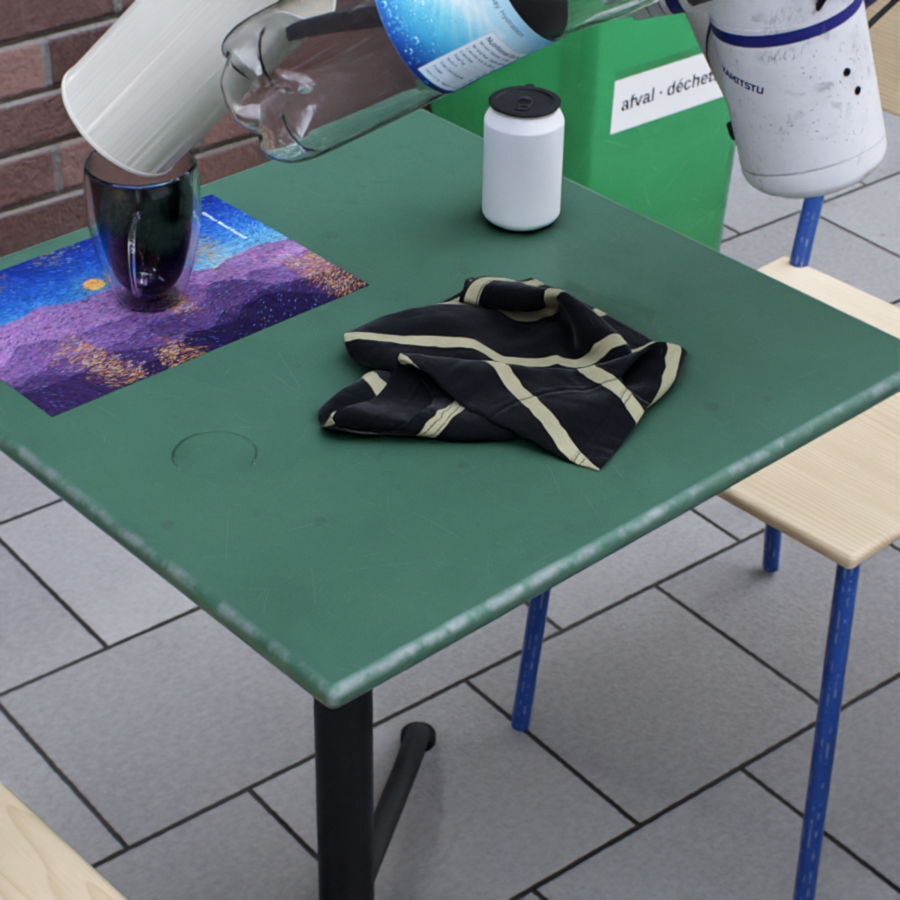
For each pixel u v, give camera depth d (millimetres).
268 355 1527
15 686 2337
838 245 3270
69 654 2386
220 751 2252
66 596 2477
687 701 2335
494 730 2288
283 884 2087
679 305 1601
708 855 2131
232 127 2840
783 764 2250
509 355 1525
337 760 1827
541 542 1336
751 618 2465
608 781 2222
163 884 2084
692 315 1588
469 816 2173
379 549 1326
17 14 2547
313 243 1676
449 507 1367
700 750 2266
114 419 1450
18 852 1469
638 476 1402
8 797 1515
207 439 1431
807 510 1841
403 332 1515
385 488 1384
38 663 2372
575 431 1429
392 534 1340
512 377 1465
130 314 1573
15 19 2549
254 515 1356
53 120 2651
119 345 1534
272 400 1475
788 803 2198
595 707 2324
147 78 1397
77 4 2595
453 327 1521
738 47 1313
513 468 1407
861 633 2444
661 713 2317
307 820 2164
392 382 1472
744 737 2286
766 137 1345
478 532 1344
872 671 2385
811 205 2190
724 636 2435
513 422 1428
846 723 2308
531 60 2692
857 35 1313
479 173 1790
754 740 2282
